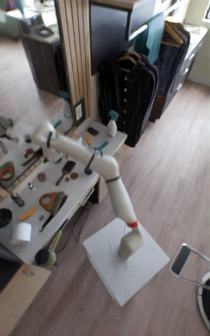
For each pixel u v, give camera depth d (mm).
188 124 2909
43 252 946
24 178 1204
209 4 2905
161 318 1467
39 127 697
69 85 1185
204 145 2639
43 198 1190
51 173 1320
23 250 1009
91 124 1650
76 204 1210
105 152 1454
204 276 1633
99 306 1502
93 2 1032
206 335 1413
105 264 1072
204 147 2615
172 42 1630
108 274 1042
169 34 1660
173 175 2308
